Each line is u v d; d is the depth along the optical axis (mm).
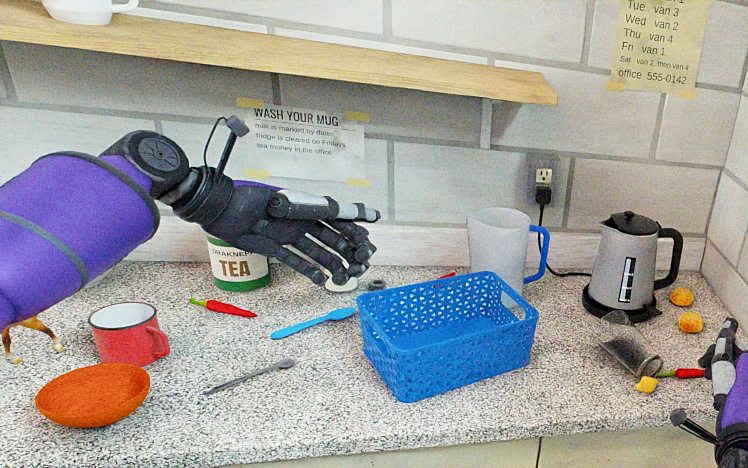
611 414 1117
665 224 1640
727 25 1424
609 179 1520
